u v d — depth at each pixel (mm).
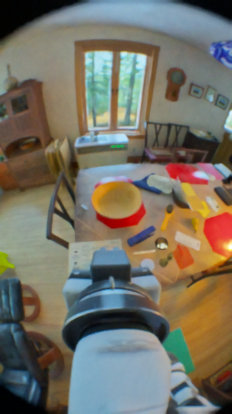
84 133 1760
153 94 1453
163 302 1080
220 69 962
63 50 600
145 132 1832
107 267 86
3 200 1641
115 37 607
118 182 821
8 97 648
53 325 805
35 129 1165
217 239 717
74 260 575
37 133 1222
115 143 1636
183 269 599
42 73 770
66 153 1561
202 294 1122
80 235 669
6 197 1689
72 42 537
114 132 1922
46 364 355
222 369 444
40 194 1791
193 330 874
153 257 632
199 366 575
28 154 1344
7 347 296
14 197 1706
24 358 260
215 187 998
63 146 1425
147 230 661
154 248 663
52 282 1081
